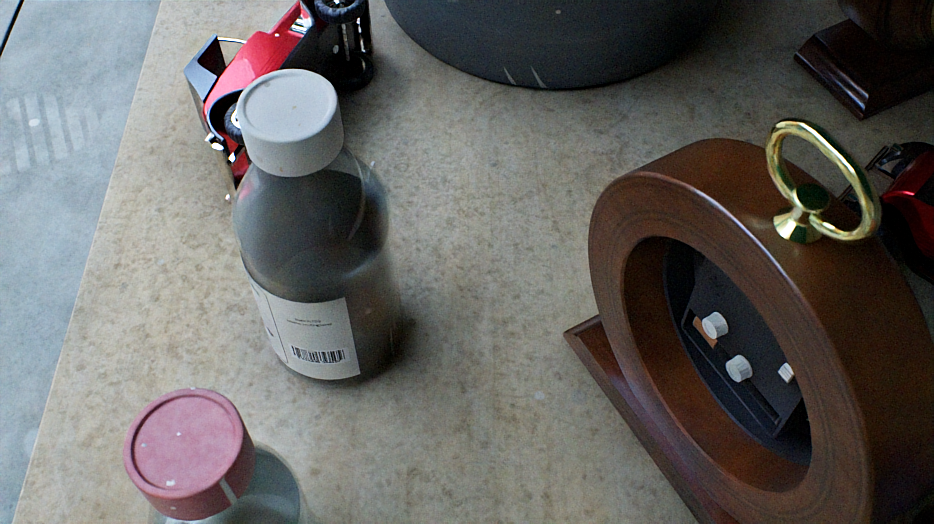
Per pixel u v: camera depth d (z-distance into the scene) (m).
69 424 0.400
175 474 0.252
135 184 0.477
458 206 0.469
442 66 0.528
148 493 0.248
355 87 0.510
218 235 0.459
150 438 0.258
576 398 0.407
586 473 0.387
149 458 0.255
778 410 0.325
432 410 0.404
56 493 0.382
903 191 0.419
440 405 0.405
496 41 0.488
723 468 0.347
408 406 0.405
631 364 0.380
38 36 0.834
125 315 0.432
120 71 0.809
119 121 0.774
